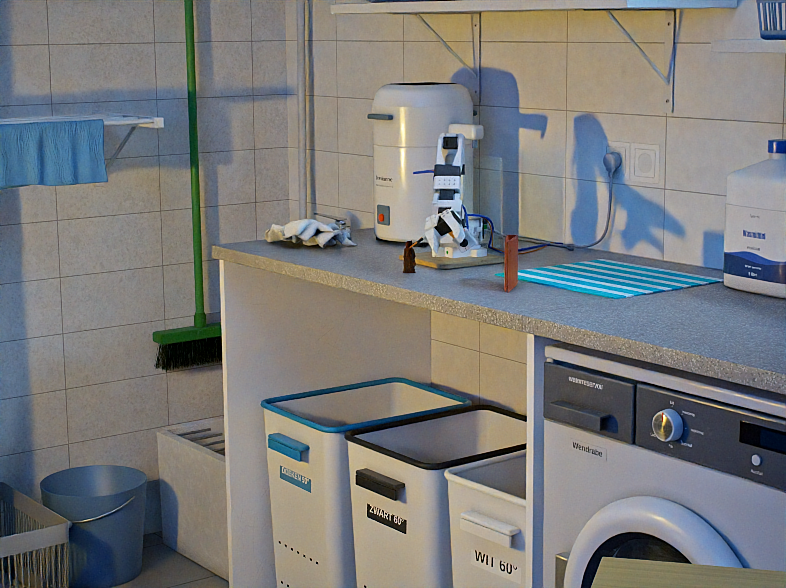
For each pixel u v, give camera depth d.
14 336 3.811
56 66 3.779
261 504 3.541
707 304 2.616
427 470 2.968
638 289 2.752
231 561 3.516
